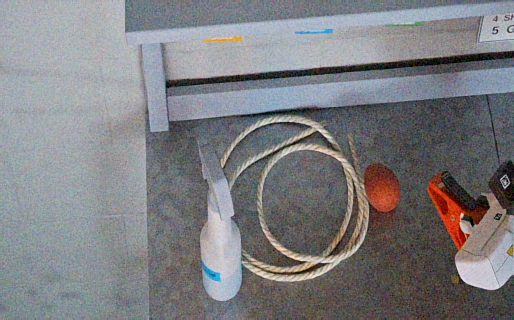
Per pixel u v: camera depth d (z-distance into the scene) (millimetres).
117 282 2554
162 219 2027
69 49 2010
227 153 2078
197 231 2016
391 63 2114
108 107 2130
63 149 2206
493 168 2075
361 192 2042
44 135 2171
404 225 2022
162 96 2042
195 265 1987
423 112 2129
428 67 2099
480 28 2056
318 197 2047
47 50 2007
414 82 2103
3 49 1996
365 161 2081
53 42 1995
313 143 2098
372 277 1976
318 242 2007
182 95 2072
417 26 2050
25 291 2546
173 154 2088
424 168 2075
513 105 2136
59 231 2397
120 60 2042
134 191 2321
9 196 2296
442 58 2117
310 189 2055
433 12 1595
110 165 2254
